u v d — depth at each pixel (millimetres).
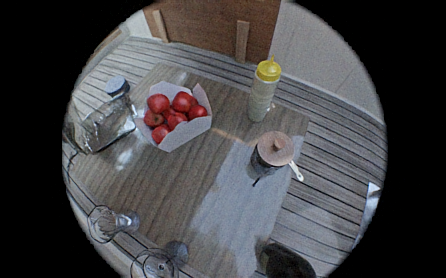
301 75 615
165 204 432
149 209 427
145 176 466
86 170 474
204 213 422
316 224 404
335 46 435
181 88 469
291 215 417
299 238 392
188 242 393
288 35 494
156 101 387
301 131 518
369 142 501
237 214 420
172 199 438
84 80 672
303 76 614
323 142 504
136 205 431
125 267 356
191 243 392
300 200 432
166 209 427
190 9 526
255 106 457
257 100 431
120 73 665
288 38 505
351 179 450
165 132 407
